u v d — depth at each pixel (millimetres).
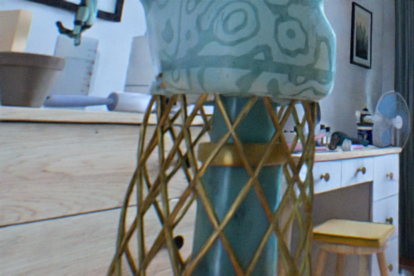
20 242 766
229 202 625
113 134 944
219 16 615
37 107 847
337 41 2942
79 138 877
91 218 884
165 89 683
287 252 624
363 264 1620
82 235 865
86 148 888
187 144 608
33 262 782
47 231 807
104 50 1435
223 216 618
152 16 720
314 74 694
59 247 824
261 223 652
